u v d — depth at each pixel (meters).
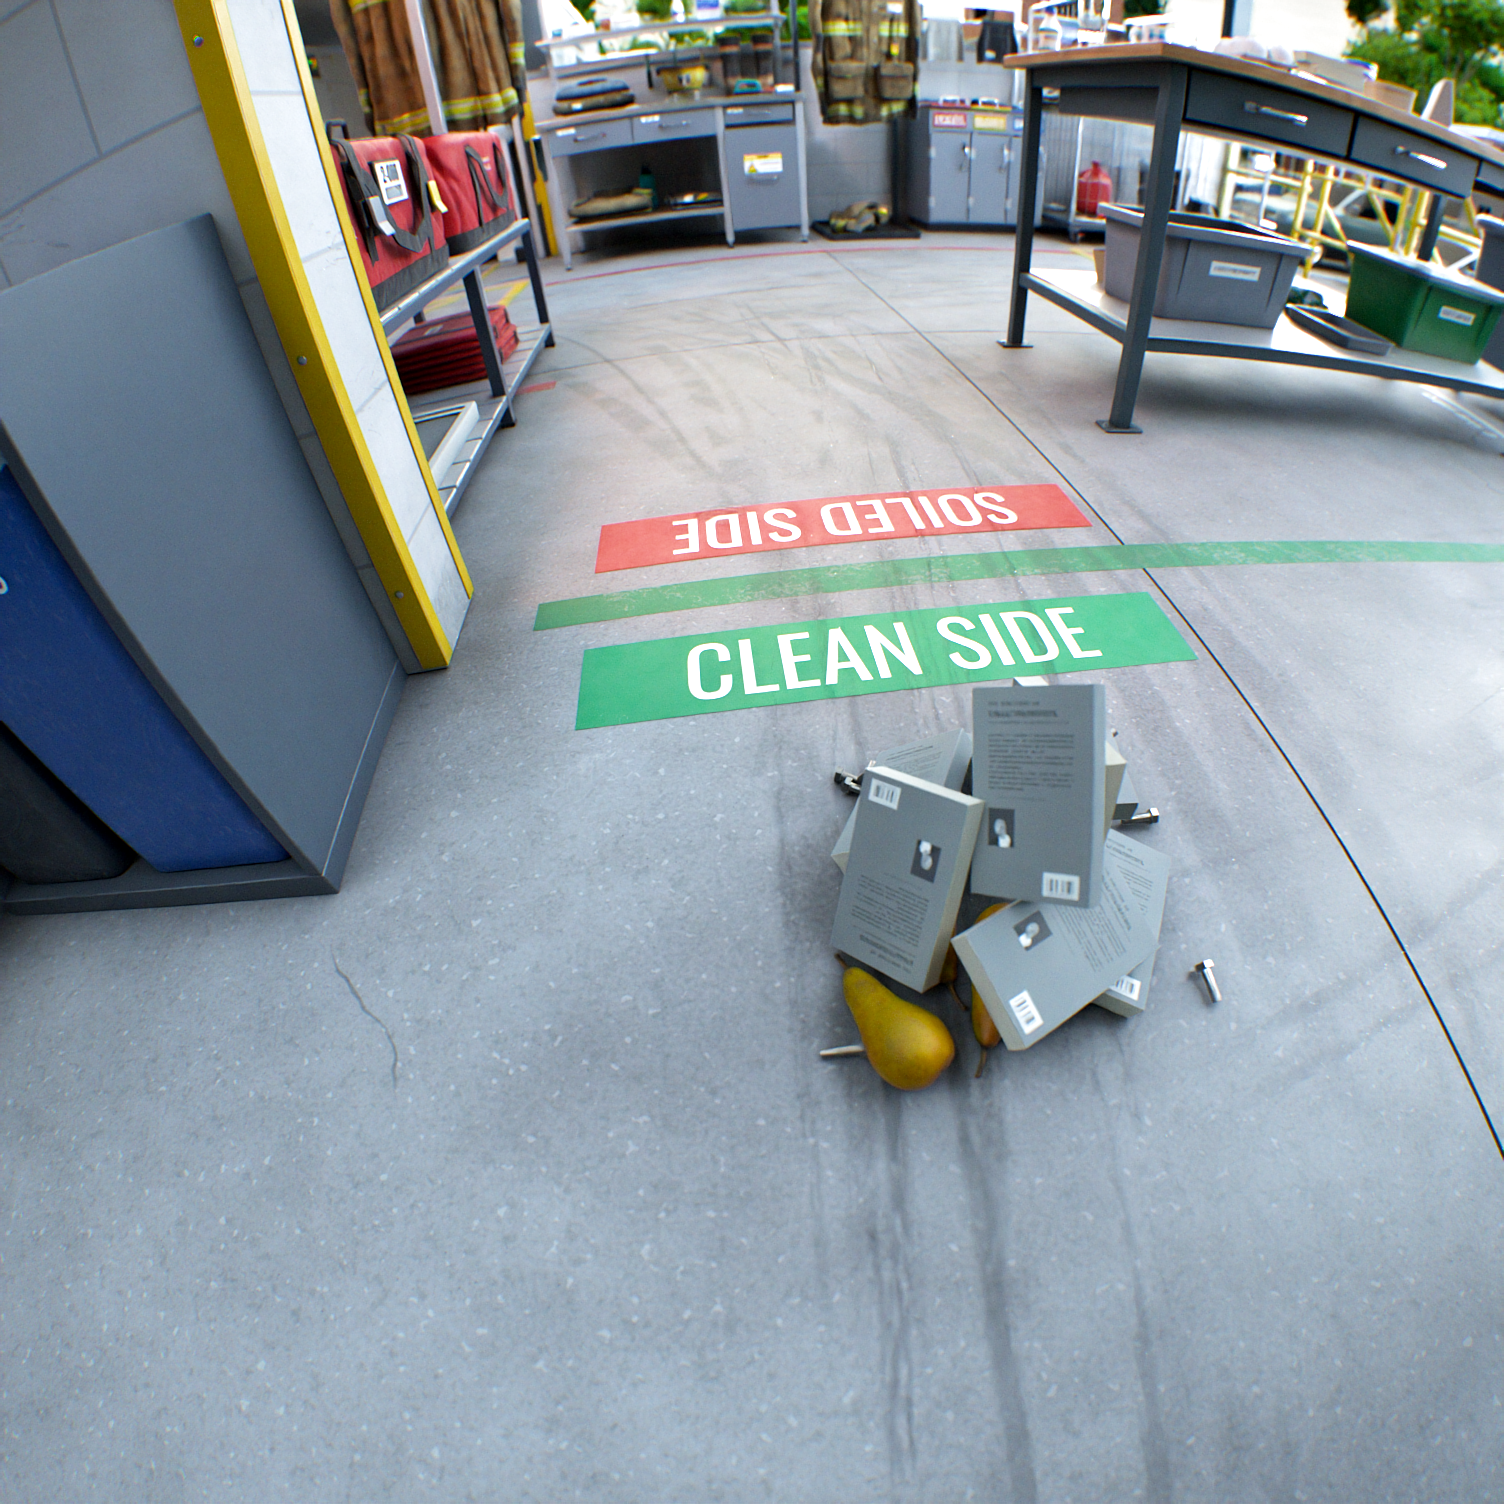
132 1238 0.497
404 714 0.989
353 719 0.867
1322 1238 0.453
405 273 1.080
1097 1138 0.552
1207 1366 0.407
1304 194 2.998
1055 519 1.223
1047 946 0.583
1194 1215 0.492
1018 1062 0.608
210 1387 0.413
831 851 0.782
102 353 0.418
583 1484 0.392
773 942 0.714
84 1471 0.330
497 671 1.035
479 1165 0.573
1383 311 1.474
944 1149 0.563
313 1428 0.403
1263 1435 0.358
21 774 0.607
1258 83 0.909
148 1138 0.571
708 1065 0.632
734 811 0.829
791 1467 0.399
